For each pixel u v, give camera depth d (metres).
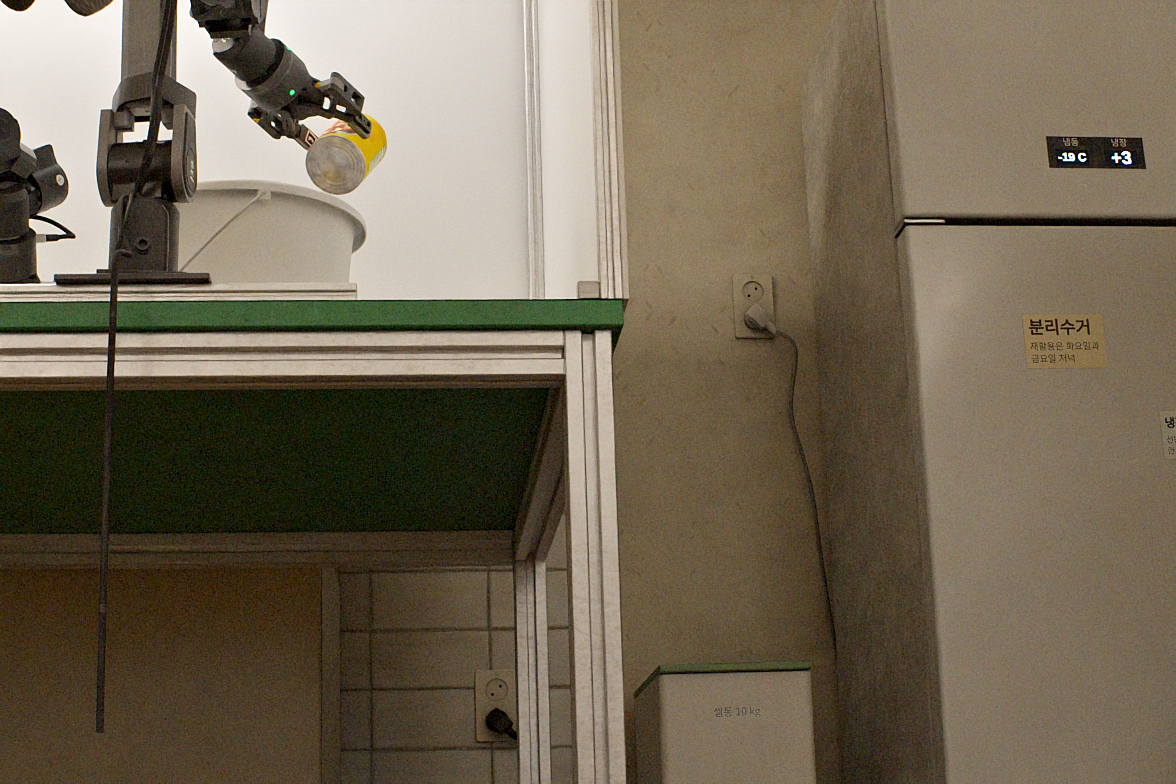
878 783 2.882
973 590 2.567
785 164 3.491
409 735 3.151
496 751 3.155
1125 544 2.601
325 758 2.683
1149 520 2.614
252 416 1.958
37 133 2.731
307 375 1.665
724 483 3.313
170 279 1.670
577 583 1.633
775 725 2.793
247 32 2.149
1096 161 2.761
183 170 1.741
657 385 3.354
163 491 2.289
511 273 2.732
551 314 1.688
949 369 2.653
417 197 2.752
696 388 3.357
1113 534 2.604
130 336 1.660
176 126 1.748
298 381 1.689
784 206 3.467
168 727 2.589
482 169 2.773
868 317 2.943
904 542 2.725
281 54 2.208
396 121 2.783
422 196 2.753
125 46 1.771
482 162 2.776
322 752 2.616
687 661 3.221
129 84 1.758
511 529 2.575
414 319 1.676
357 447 2.100
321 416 1.966
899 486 2.754
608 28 1.771
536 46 2.813
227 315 1.663
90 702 2.589
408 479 2.262
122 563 2.517
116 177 1.740
